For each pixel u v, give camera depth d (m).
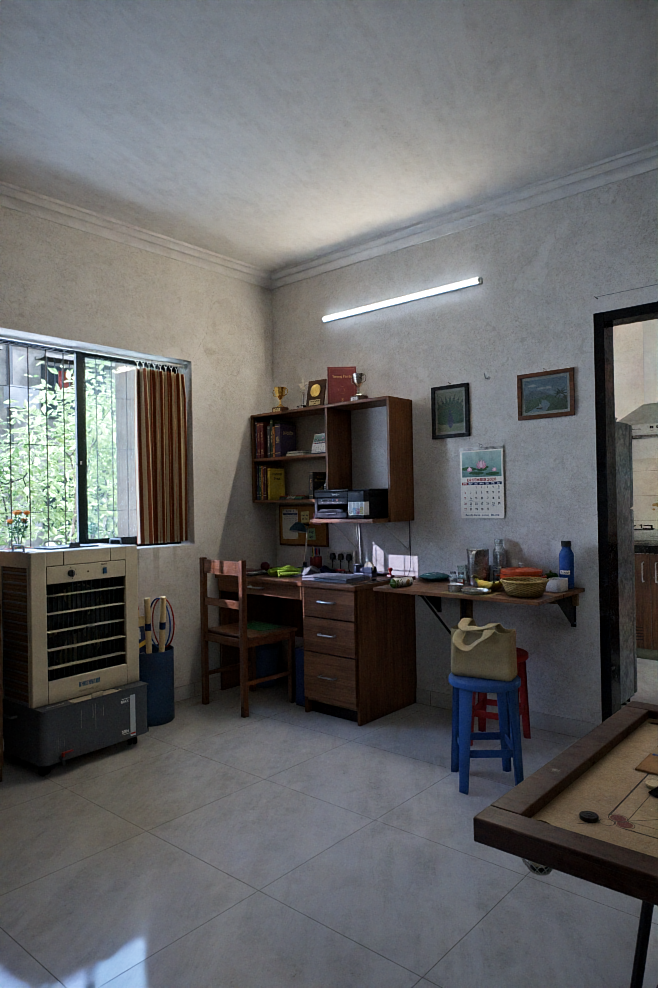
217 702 4.103
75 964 1.785
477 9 2.214
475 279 3.715
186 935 1.896
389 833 2.454
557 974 1.714
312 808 2.665
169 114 2.779
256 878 2.177
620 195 3.247
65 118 2.794
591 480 3.348
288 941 1.862
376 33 2.320
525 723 3.389
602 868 1.021
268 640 3.940
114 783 2.939
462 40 2.363
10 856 2.342
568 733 3.422
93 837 2.465
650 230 3.160
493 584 3.270
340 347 4.402
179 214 3.743
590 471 3.350
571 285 3.406
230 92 2.638
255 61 2.455
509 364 3.629
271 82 2.580
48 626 3.126
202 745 3.380
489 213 3.673
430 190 3.508
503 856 2.282
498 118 2.854
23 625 3.067
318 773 3.006
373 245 4.156
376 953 1.806
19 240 3.465
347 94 2.665
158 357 4.143
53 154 3.079
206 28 2.280
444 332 3.890
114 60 2.435
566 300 3.423
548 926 1.906
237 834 2.467
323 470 4.497
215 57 2.429
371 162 3.206
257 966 1.764
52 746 2.997
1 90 2.598
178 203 3.605
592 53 2.445
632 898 2.031
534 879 2.142
